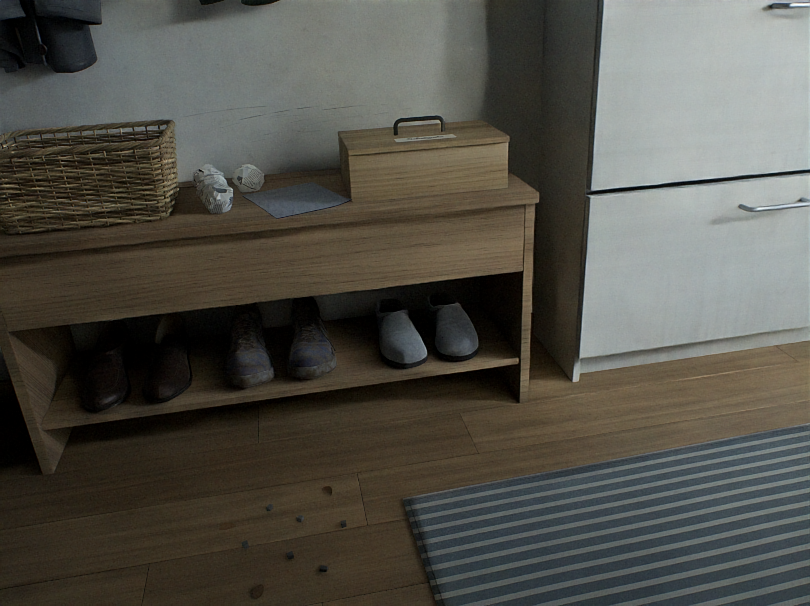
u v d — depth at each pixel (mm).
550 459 1280
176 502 1215
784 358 1575
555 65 1403
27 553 1118
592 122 1275
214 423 1433
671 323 1482
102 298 1186
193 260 1190
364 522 1150
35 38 1155
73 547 1126
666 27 1218
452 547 1086
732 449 1278
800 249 1470
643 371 1549
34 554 1116
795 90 1317
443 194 1255
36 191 1107
